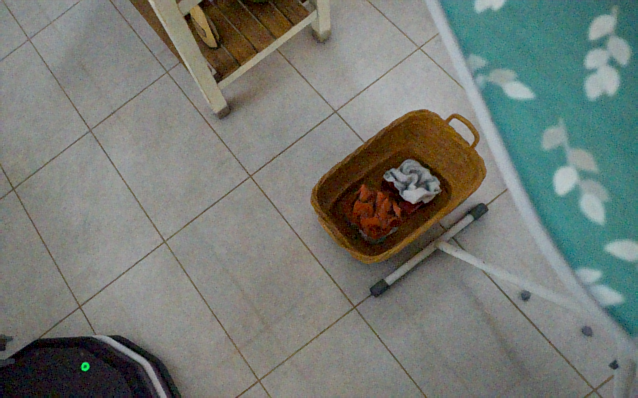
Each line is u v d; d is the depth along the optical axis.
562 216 0.260
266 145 1.295
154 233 1.290
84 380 0.950
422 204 1.138
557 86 0.280
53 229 1.353
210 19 1.155
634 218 0.253
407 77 1.269
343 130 1.264
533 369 1.032
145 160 1.355
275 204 1.246
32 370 0.977
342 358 1.114
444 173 1.128
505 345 1.055
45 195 1.388
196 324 1.202
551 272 1.076
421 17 1.308
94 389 0.941
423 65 1.269
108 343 1.048
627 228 0.253
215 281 1.222
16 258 1.352
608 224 0.255
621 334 0.253
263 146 1.296
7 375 0.984
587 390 1.003
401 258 1.148
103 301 1.266
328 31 1.318
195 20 1.149
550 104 0.278
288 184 1.253
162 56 1.439
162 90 1.407
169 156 1.343
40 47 1.541
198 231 1.267
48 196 1.386
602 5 0.288
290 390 1.117
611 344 1.017
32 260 1.340
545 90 0.281
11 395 0.971
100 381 0.943
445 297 1.106
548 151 0.271
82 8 1.551
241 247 1.233
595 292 0.251
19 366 0.985
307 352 1.133
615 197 0.258
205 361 1.173
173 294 1.234
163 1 0.878
